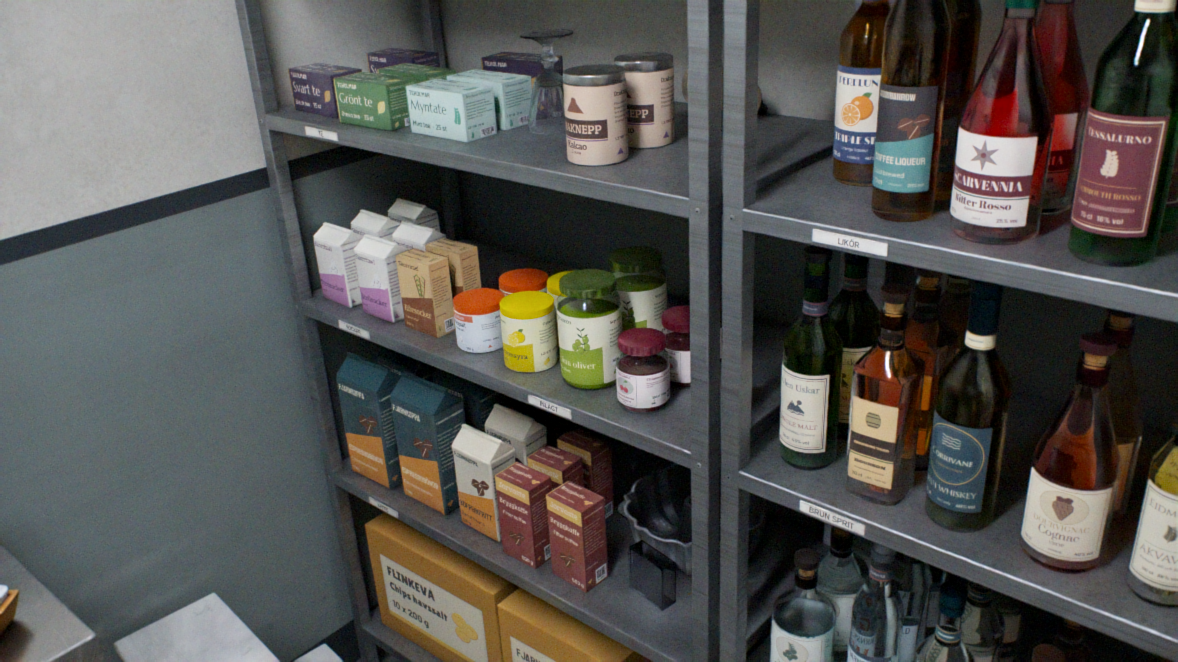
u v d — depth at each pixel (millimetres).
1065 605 1097
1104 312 1406
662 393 1492
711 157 1204
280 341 2028
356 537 2318
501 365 1674
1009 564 1149
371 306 1873
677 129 1559
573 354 1552
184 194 1796
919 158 1086
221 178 1843
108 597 1877
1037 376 1504
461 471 1884
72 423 1743
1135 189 936
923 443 1301
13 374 1648
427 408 1892
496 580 2010
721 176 1318
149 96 1706
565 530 1725
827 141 1450
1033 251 1023
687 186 1285
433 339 1781
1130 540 1177
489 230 2221
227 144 1835
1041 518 1119
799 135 1489
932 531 1211
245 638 1775
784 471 1345
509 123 1610
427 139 1581
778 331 1740
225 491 2016
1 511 1688
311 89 1771
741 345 1271
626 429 1470
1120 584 1109
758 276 1780
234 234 1891
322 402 2072
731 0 1103
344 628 2360
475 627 2060
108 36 1631
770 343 1699
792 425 1322
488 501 1857
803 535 1865
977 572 1157
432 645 2207
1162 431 1388
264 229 1937
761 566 1790
